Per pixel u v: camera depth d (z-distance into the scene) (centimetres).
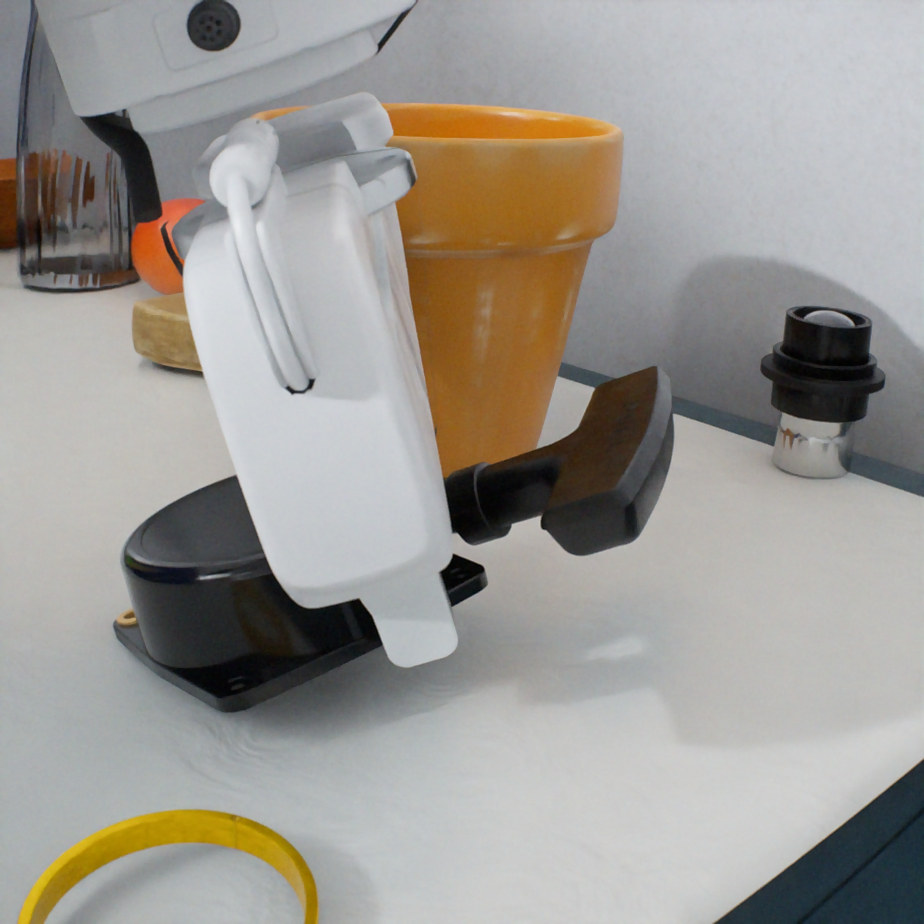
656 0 64.3
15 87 116.2
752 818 30.7
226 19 25.8
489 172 43.2
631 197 68.8
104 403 58.1
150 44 27.0
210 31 25.9
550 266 46.8
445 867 28.8
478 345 46.9
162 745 33.0
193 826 28.4
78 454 52.1
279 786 31.5
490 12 72.6
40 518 46.0
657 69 65.5
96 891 27.4
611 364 72.8
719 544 45.2
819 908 31.2
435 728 34.2
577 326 73.9
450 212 43.5
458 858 29.1
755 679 36.7
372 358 24.5
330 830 30.0
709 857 29.3
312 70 28.9
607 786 31.8
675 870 28.9
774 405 51.1
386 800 31.1
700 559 44.1
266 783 31.6
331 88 84.0
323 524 25.4
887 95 56.6
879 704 35.5
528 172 43.8
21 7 112.2
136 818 28.0
